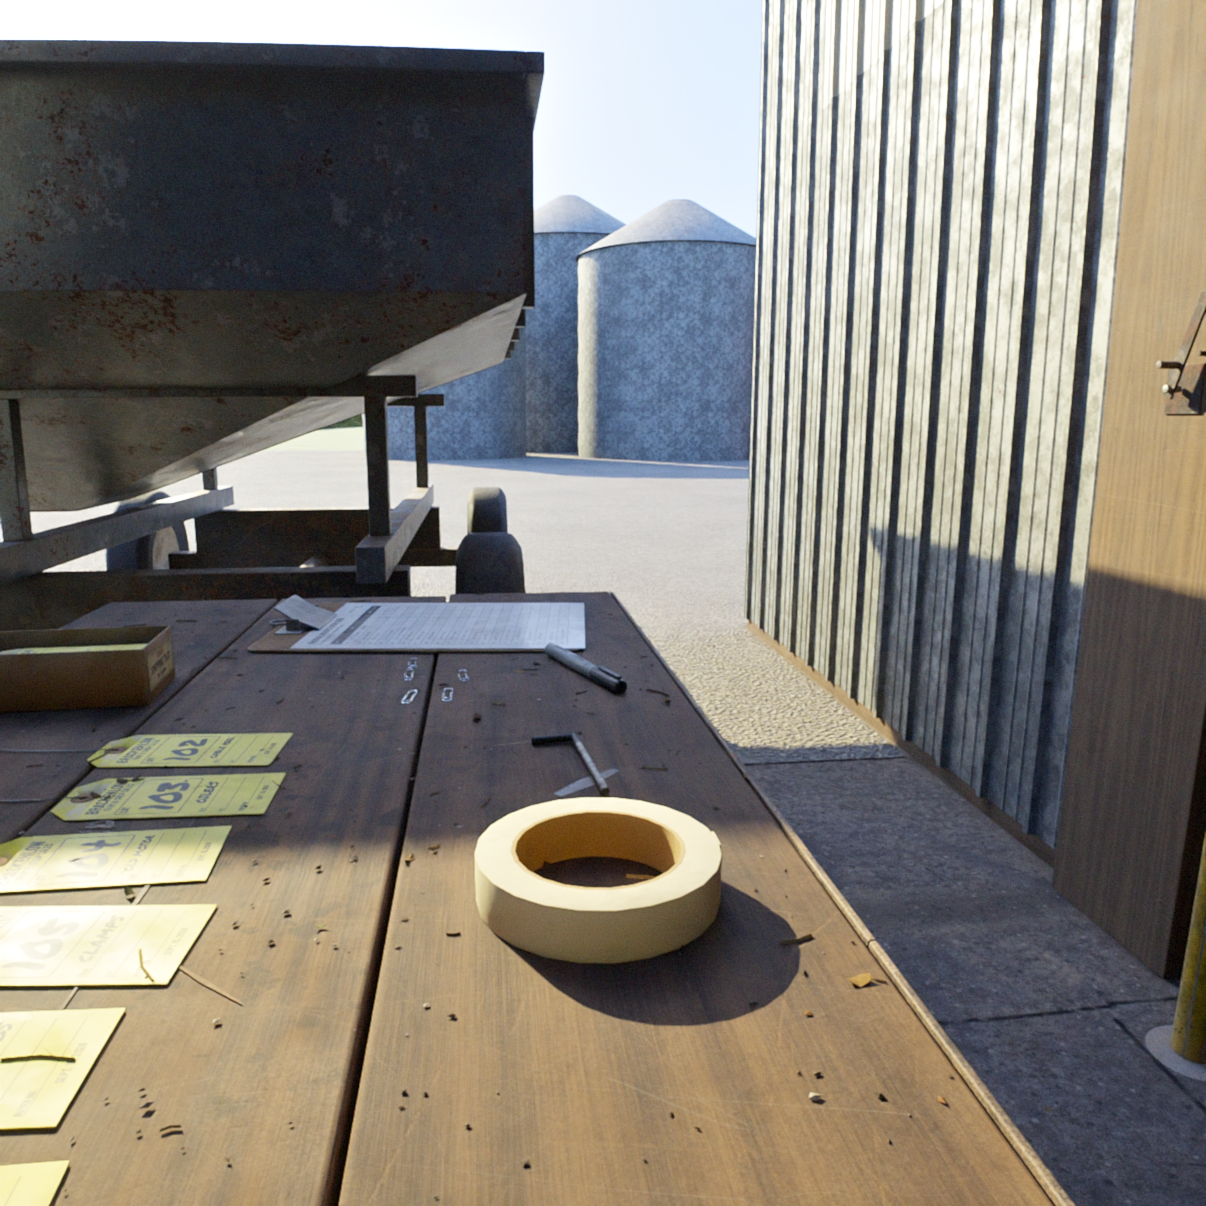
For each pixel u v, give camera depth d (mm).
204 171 2085
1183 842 1669
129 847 461
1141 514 1769
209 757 587
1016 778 2320
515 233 2191
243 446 3471
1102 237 1937
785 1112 285
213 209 2103
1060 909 1985
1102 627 1893
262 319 2257
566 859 455
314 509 4510
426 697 734
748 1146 272
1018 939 1871
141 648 739
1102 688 1897
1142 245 1739
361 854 460
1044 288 2152
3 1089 289
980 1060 1510
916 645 2846
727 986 351
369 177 2129
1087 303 1991
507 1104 289
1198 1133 1335
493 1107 288
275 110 2077
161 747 604
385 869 445
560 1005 340
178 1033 322
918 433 2816
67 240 2078
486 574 2533
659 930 369
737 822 497
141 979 351
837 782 2705
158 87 2038
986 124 2343
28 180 2044
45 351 2321
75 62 1971
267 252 2135
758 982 354
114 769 568
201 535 4470
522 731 642
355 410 4025
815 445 3701
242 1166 263
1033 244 2182
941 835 2353
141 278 2114
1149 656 1755
